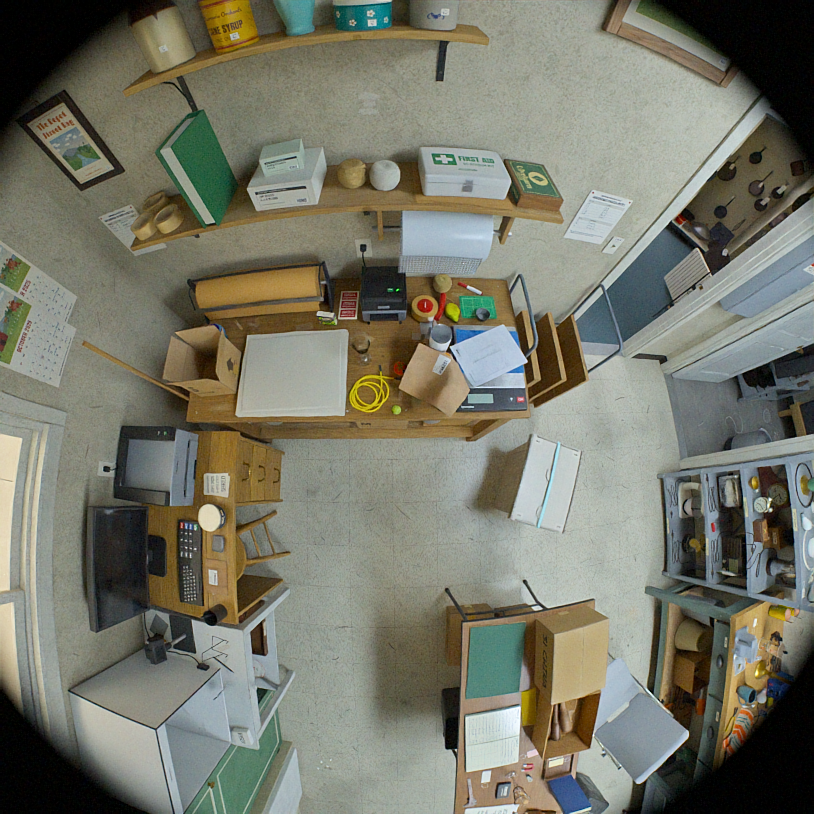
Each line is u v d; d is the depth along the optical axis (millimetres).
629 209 900
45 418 751
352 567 1899
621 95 496
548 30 386
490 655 1075
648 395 2229
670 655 1427
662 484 2016
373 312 1294
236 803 776
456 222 853
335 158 810
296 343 1309
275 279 1192
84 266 883
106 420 1094
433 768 1424
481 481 2055
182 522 1241
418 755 1466
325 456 2101
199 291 1191
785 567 912
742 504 1308
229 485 1316
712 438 2115
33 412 698
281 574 1874
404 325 1367
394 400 1272
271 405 1232
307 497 2024
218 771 767
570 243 1155
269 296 1227
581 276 1371
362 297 1221
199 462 1343
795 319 1048
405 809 1291
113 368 1136
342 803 1304
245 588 1580
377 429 1930
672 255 2744
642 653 1626
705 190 2344
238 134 668
